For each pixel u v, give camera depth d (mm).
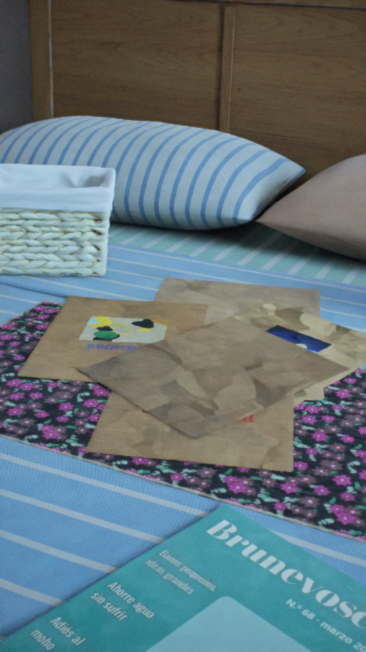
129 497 719
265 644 556
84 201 1177
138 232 1493
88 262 1225
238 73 1741
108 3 1806
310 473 764
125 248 1386
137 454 780
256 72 1724
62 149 1513
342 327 1092
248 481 748
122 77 1856
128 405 871
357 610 590
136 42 1812
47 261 1221
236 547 652
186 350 994
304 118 1717
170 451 788
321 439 823
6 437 803
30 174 1300
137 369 945
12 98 2045
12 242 1204
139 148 1484
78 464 765
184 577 617
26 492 720
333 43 1637
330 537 677
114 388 901
